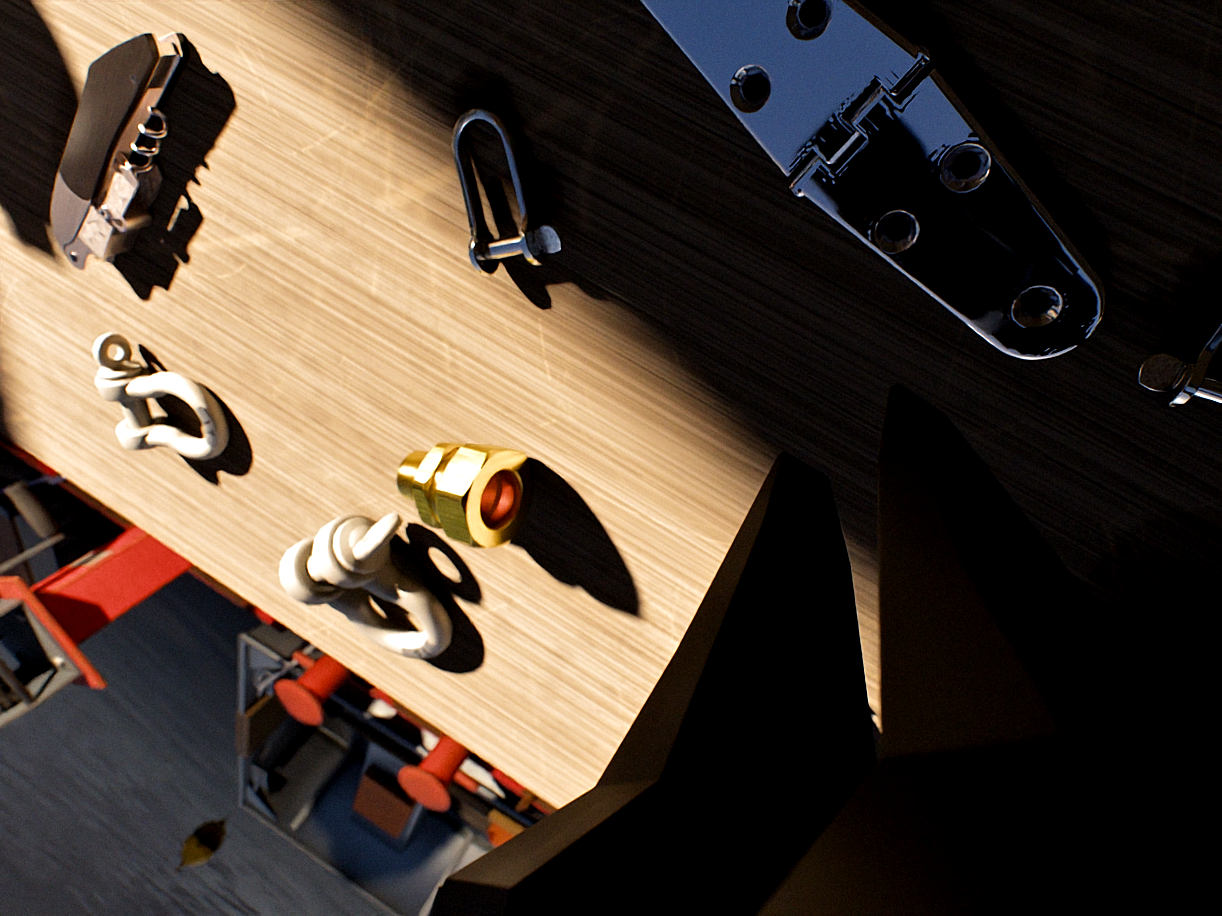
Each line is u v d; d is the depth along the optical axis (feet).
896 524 0.257
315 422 0.993
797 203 0.586
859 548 0.730
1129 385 0.553
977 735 0.176
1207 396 0.507
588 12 0.578
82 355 1.155
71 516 10.682
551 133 0.642
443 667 1.182
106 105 0.788
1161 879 0.224
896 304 0.594
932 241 0.541
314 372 0.941
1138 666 0.243
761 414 0.698
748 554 0.339
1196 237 0.490
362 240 0.794
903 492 0.265
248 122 0.777
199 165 0.839
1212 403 0.511
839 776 0.325
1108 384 0.559
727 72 0.540
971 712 0.181
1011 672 0.179
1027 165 0.509
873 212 0.547
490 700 1.174
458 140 0.660
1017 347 0.554
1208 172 0.470
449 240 0.746
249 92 0.756
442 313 0.800
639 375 0.734
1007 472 0.627
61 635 3.795
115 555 4.287
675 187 0.621
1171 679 0.625
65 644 3.820
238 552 1.272
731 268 0.636
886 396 0.637
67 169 0.869
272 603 1.316
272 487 1.121
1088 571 0.642
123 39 0.790
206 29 0.738
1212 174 0.470
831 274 0.603
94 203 0.890
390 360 0.871
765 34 0.517
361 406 0.936
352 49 0.681
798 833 0.305
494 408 0.840
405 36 0.653
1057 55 0.472
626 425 0.773
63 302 1.100
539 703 1.118
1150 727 0.233
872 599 0.755
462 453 0.799
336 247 0.815
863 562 0.736
